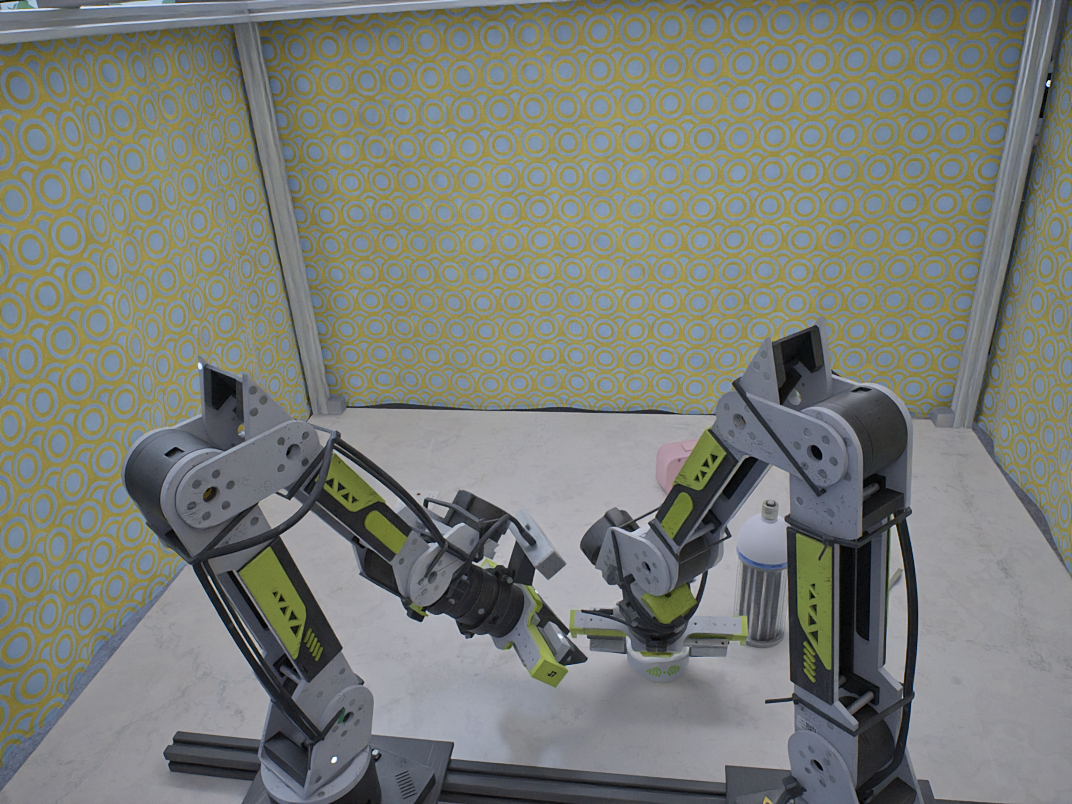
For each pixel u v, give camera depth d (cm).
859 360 136.5
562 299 140.2
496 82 123.7
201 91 115.8
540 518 118.4
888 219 125.2
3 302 82.1
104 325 95.7
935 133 118.3
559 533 114.9
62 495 91.4
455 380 149.6
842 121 118.7
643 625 77.0
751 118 120.8
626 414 146.1
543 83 123.1
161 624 101.9
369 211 137.4
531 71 122.4
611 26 117.2
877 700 59.1
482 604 76.1
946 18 110.8
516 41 120.5
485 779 75.5
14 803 78.7
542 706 86.8
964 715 82.2
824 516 51.3
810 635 55.2
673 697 86.9
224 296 122.5
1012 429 120.1
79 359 92.6
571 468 130.5
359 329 147.9
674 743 81.5
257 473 52.2
